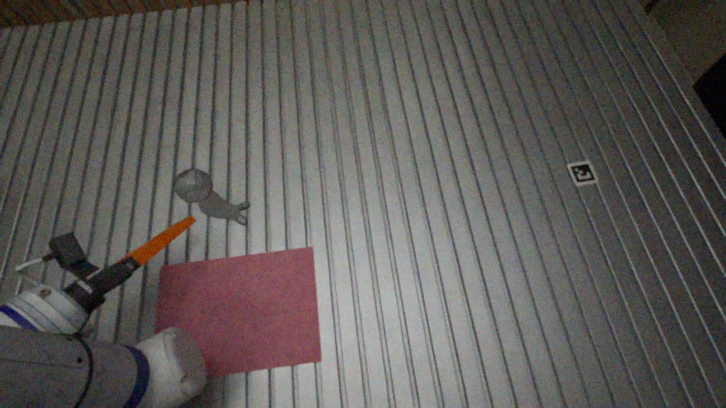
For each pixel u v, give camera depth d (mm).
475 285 675
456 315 655
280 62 922
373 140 822
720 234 709
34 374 297
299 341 644
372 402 604
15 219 755
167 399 459
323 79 881
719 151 772
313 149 802
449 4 971
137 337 660
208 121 841
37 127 847
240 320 662
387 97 854
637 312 648
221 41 940
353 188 762
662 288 667
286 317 661
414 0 981
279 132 823
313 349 639
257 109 850
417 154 790
